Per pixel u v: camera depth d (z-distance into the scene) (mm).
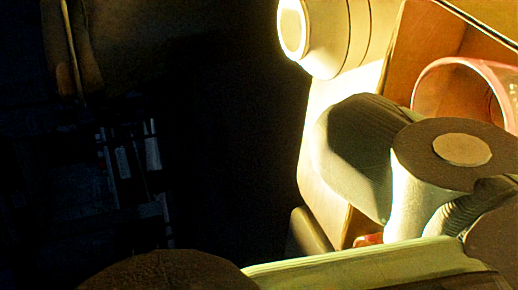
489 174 79
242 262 4235
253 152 3377
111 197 11814
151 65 1748
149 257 51
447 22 362
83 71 1613
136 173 12291
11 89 7047
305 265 51
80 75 1617
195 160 5495
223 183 4395
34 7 6469
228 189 4255
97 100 1678
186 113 5518
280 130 2811
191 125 5360
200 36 1791
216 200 4805
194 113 5084
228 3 1795
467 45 377
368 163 94
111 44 1668
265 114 3006
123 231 9711
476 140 87
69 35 1565
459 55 387
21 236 8951
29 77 7036
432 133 91
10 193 8148
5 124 7350
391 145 92
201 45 1835
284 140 2778
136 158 12741
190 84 5021
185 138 5867
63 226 9412
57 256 9464
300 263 51
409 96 398
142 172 12316
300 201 2709
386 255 50
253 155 3389
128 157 12753
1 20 6416
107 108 7148
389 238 95
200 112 4797
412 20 348
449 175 80
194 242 6623
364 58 428
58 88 1609
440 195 78
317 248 740
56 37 1595
